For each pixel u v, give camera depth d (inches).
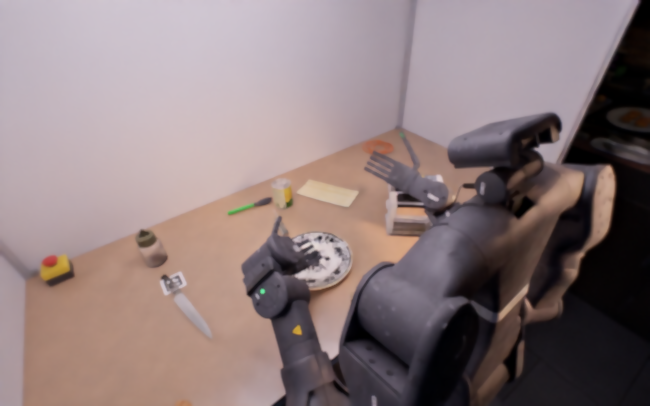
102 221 44.32
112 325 35.99
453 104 59.92
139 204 46.25
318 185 55.59
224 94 45.94
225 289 39.37
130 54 37.21
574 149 58.01
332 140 62.90
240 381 30.86
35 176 37.40
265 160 55.69
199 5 38.95
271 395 29.81
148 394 30.21
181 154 46.40
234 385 30.60
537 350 62.52
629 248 57.35
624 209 55.74
